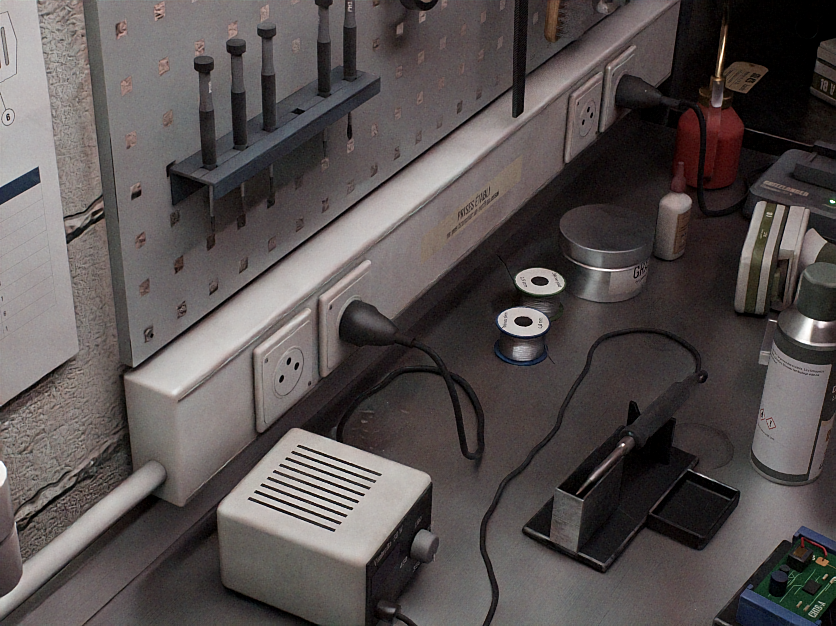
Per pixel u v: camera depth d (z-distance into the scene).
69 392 1.024
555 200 1.679
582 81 1.545
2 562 0.497
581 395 1.363
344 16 1.153
